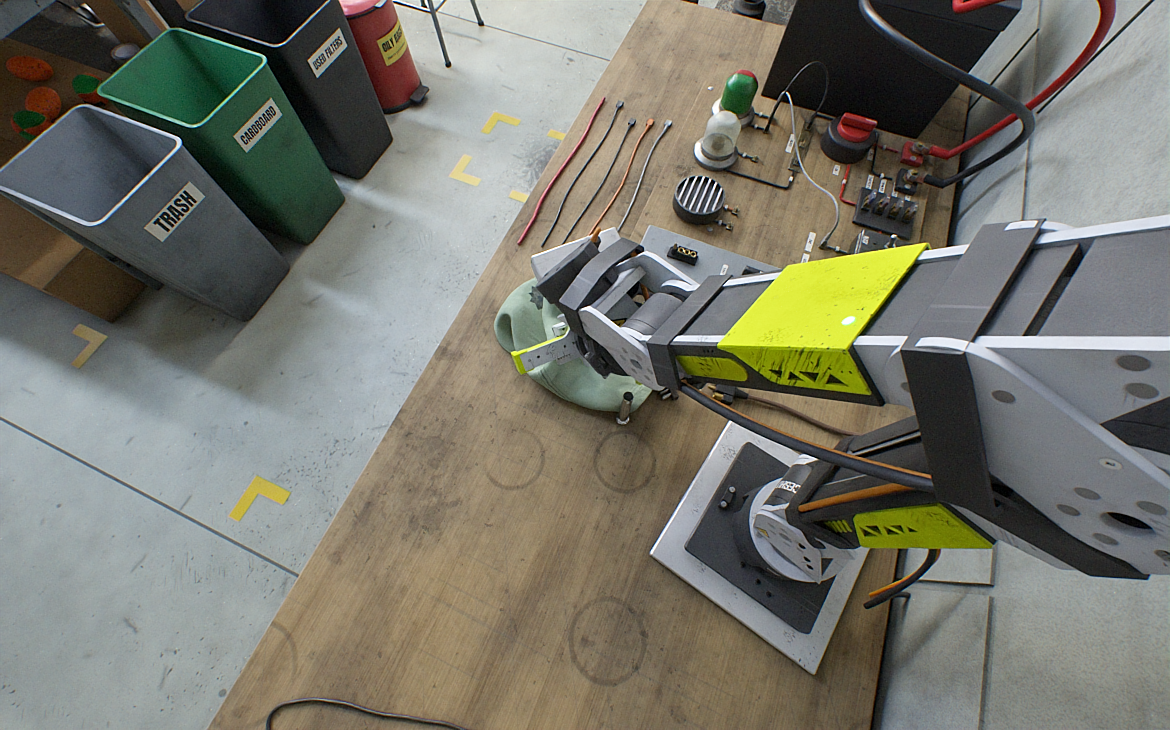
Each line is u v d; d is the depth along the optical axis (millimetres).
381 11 1735
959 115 787
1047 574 364
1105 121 490
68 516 1401
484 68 2162
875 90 726
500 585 513
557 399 595
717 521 512
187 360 1597
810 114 769
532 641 492
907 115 738
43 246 1501
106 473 1449
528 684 477
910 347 161
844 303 208
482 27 2276
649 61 843
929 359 157
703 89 793
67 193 1327
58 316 1665
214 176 1514
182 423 1511
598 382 586
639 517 540
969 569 439
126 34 1954
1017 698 350
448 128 2015
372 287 1707
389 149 1969
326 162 1879
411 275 1726
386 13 1759
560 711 468
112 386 1561
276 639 494
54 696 1226
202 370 1583
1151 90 447
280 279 1706
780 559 435
